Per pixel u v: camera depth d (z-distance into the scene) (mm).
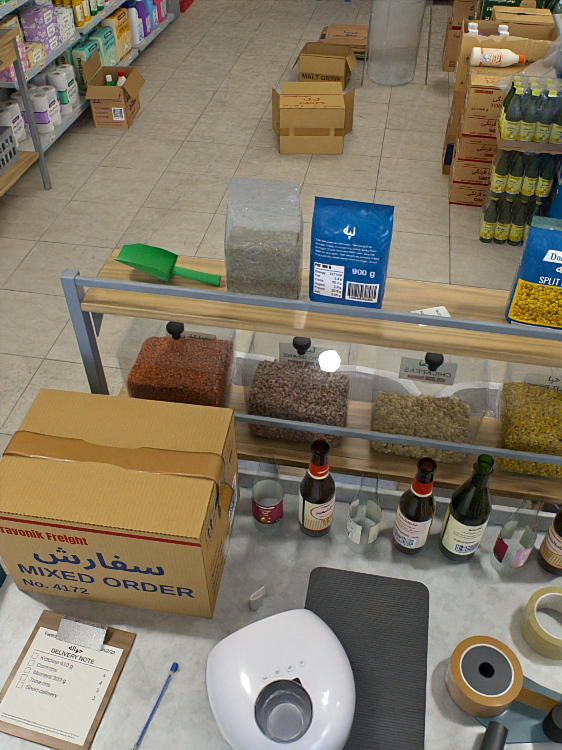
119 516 971
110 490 1003
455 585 1159
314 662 967
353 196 3658
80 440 1074
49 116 3864
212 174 3837
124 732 986
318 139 3951
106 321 2892
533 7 3704
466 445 1223
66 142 4146
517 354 1051
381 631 1097
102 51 4438
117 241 3340
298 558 1197
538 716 998
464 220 3484
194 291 1085
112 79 4395
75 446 1065
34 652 1067
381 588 1152
